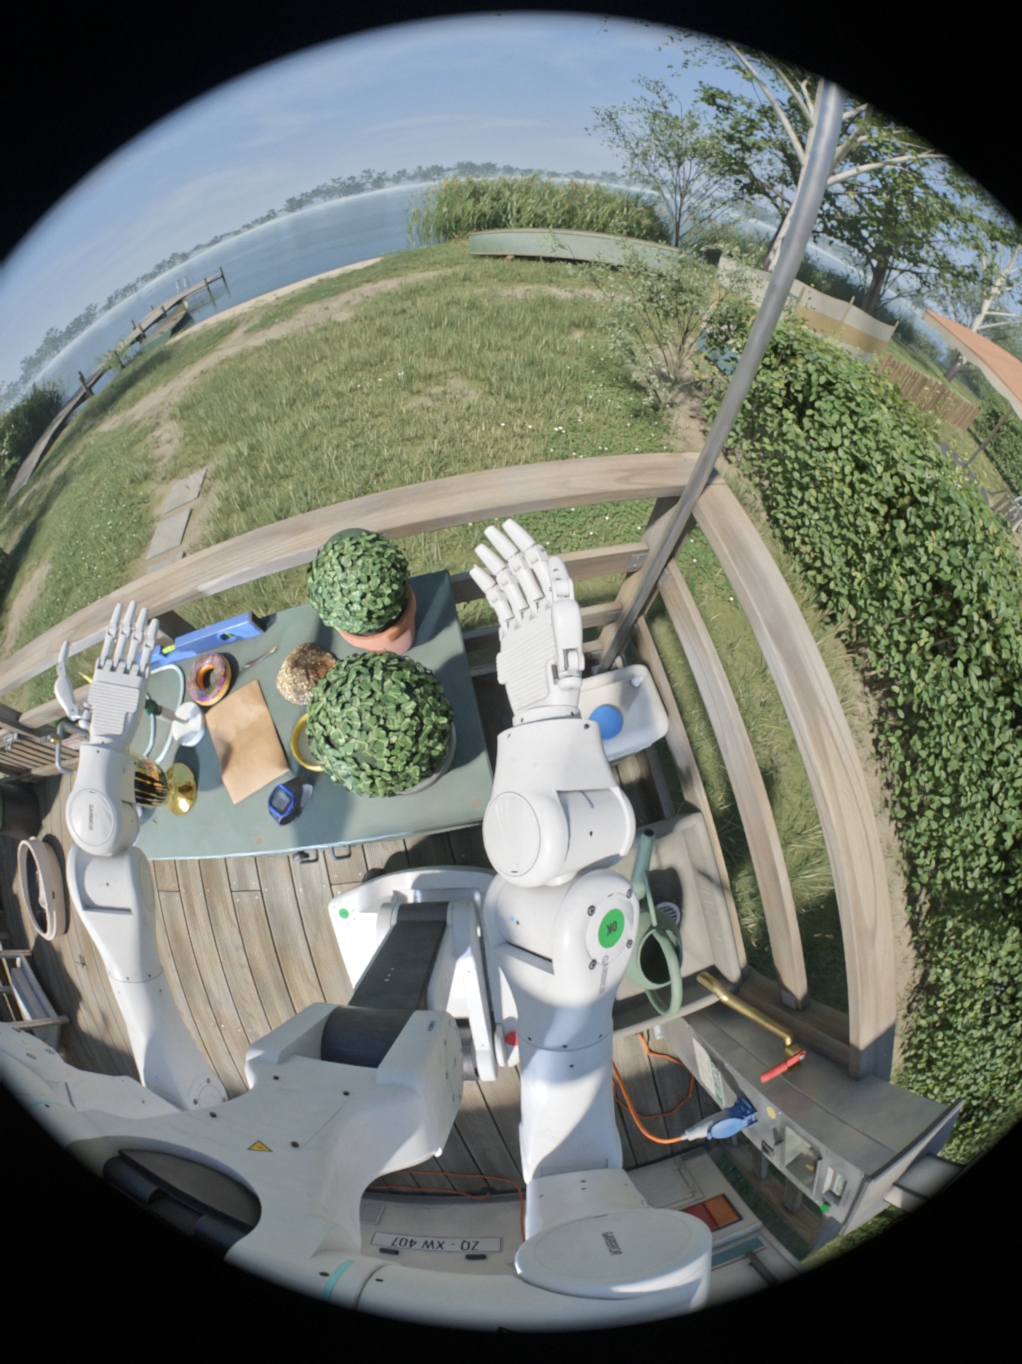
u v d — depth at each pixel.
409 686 0.417
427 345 3.024
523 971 0.249
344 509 0.608
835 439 1.488
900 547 1.375
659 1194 0.520
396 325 3.459
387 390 2.900
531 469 0.645
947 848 1.211
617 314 1.996
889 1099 0.181
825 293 6.978
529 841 0.254
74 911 0.934
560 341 3.266
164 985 0.239
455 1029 0.422
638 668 0.862
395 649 0.650
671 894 0.945
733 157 2.498
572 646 0.282
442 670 0.683
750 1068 0.469
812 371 1.501
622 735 0.915
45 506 2.741
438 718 0.421
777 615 0.559
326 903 1.158
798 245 0.199
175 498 2.533
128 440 3.030
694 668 0.864
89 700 0.288
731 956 0.785
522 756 0.283
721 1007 0.764
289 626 0.706
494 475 0.638
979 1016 0.550
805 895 1.540
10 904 0.771
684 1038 0.774
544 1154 0.182
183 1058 0.196
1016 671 0.878
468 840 1.265
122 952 0.210
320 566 0.489
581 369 2.982
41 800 1.111
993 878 0.918
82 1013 0.671
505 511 0.630
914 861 1.485
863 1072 0.276
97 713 0.292
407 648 0.688
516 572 0.361
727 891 0.865
